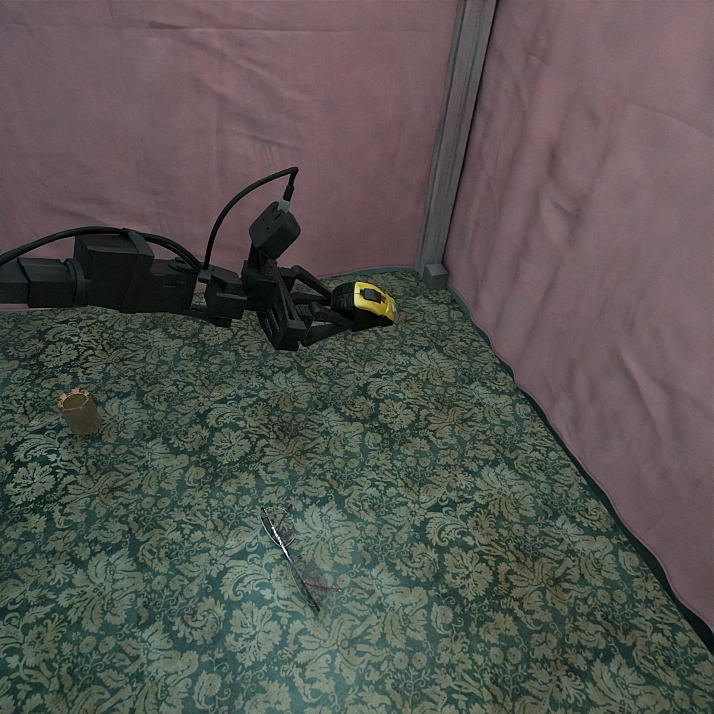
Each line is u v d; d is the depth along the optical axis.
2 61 0.622
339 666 0.477
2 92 0.643
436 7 0.714
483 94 0.760
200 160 0.760
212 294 0.526
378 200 0.904
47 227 0.771
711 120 0.433
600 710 0.464
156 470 0.626
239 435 0.674
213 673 0.467
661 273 0.504
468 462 0.664
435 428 0.704
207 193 0.797
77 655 0.471
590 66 0.548
